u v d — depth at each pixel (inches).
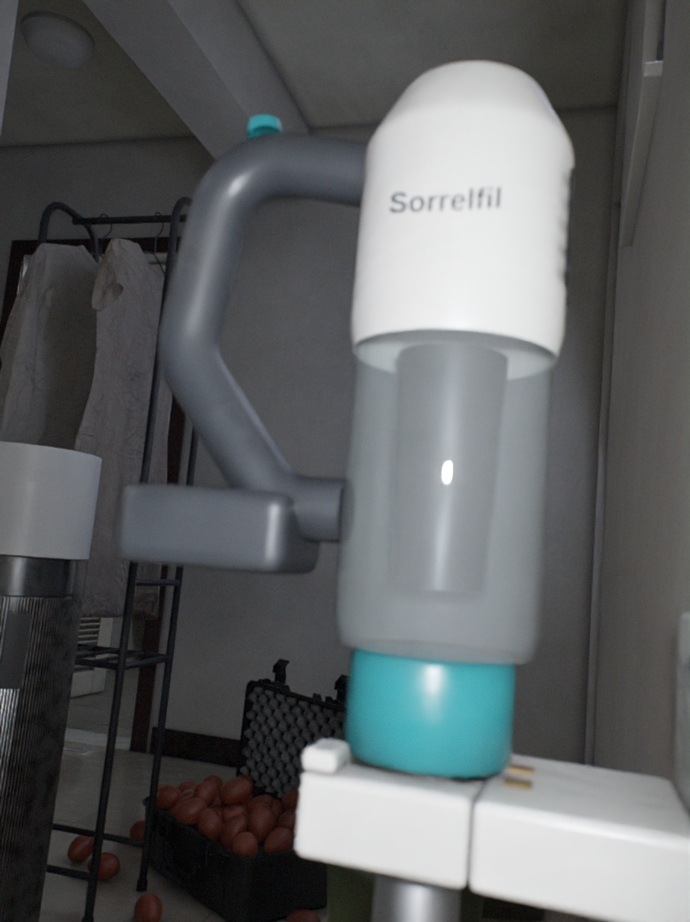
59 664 56.17
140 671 128.47
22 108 137.71
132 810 98.89
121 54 119.91
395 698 12.10
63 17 112.53
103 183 144.74
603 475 106.73
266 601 125.13
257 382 130.97
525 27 106.19
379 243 13.07
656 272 29.09
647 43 50.84
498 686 12.32
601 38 107.13
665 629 20.30
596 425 115.54
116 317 73.75
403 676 12.10
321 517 13.63
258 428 14.51
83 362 80.26
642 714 25.58
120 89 129.01
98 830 68.95
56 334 76.65
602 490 106.49
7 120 142.18
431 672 12.00
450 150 12.58
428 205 12.52
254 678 123.86
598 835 10.67
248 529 13.25
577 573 113.33
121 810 98.56
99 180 145.06
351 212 130.80
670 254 24.28
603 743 52.29
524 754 111.81
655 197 31.87
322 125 133.77
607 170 120.48
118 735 136.17
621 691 36.41
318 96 125.65
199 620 127.69
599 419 115.55
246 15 108.70
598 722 62.52
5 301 146.03
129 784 109.31
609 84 116.57
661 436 23.79
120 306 74.24
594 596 104.86
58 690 56.14
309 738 84.78
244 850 71.12
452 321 12.26
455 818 11.17
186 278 14.96
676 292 21.94
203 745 124.11
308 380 128.60
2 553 54.06
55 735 56.16
